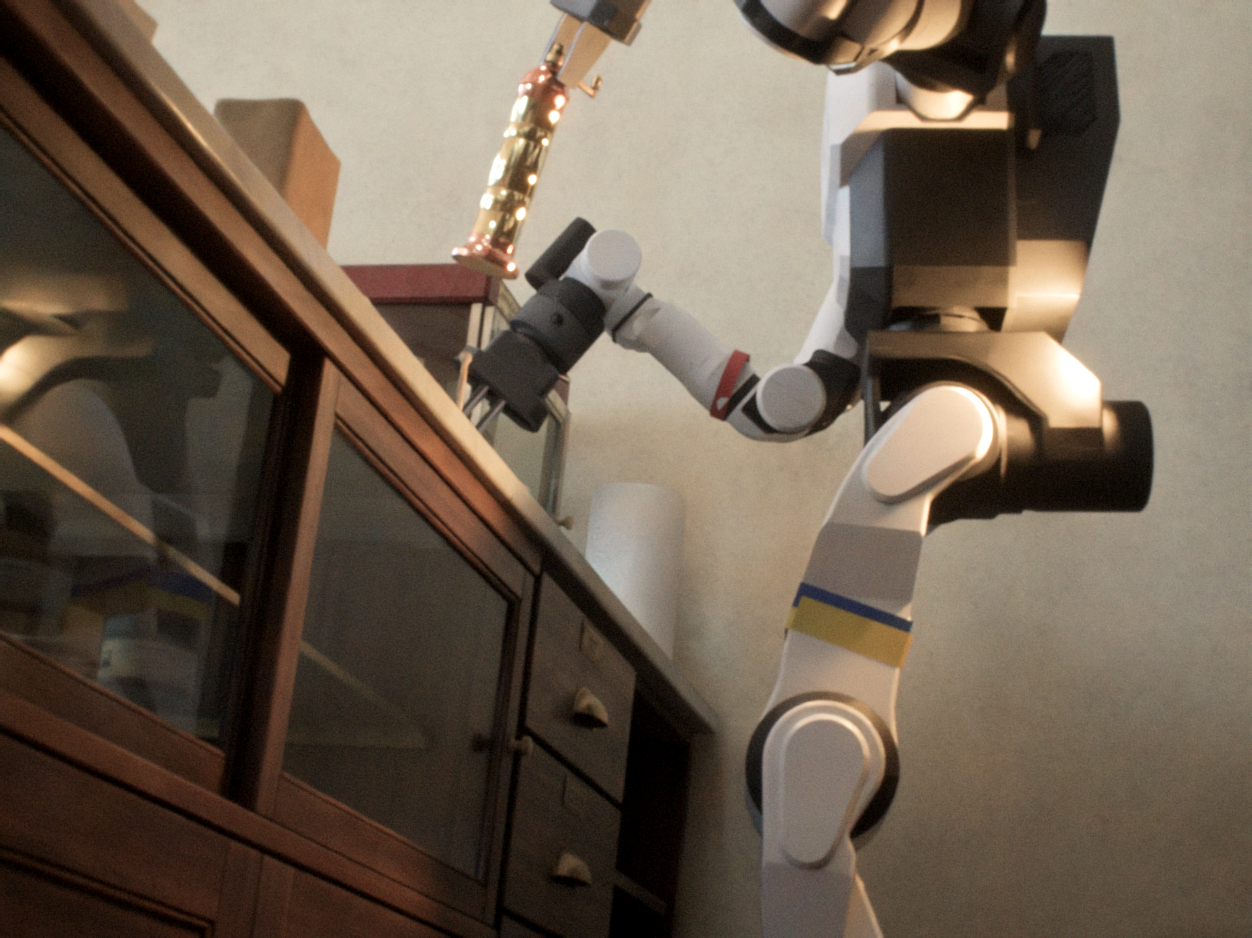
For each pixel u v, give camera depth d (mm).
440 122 3574
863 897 1933
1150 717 2952
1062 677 3002
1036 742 2979
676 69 3498
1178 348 3126
